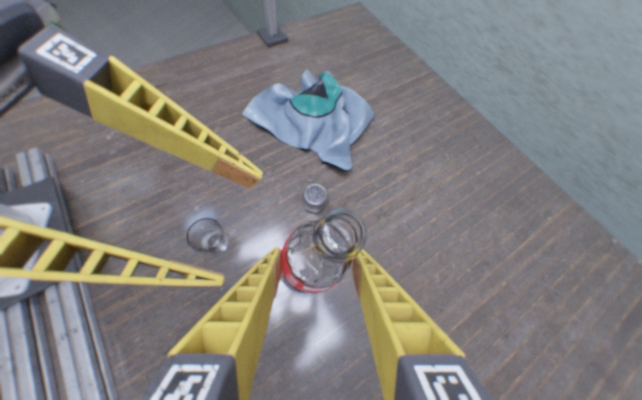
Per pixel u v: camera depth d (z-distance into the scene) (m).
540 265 0.428
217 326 0.088
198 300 0.361
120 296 0.355
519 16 0.506
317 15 0.671
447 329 0.373
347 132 0.435
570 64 0.479
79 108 0.123
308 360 0.342
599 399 0.352
